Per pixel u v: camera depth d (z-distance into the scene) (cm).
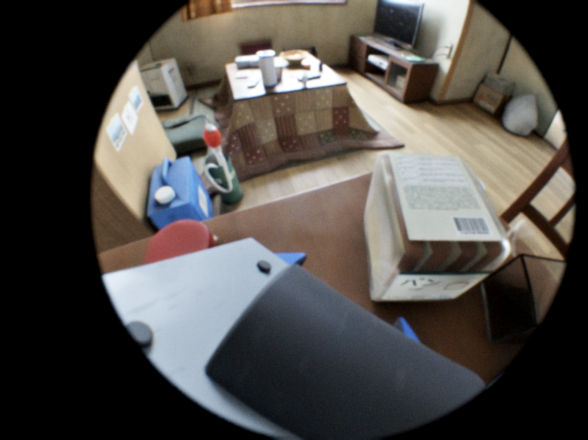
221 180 105.7
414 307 23.2
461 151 167.2
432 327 21.8
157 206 77.5
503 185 143.0
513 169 156.8
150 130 102.4
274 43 230.3
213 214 114.5
